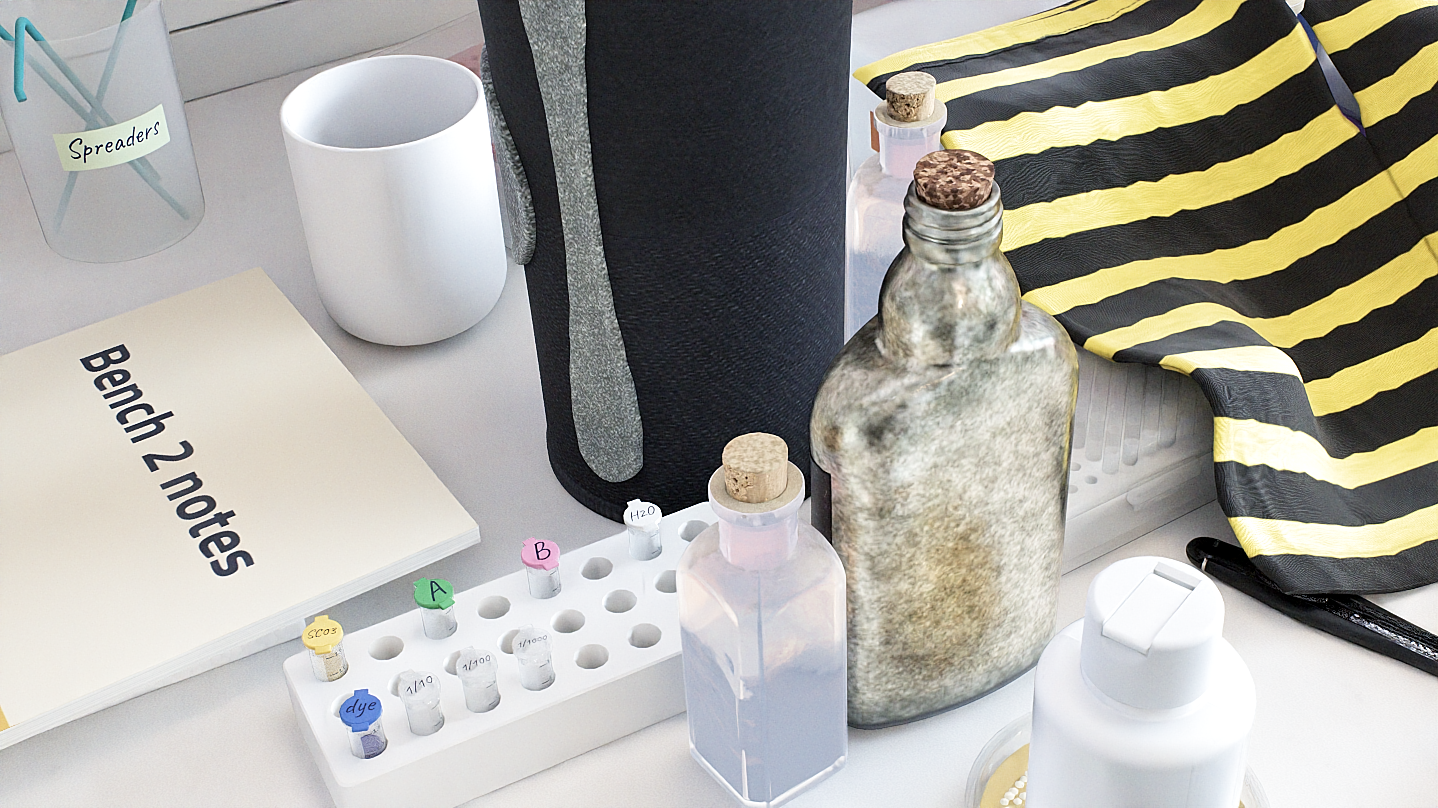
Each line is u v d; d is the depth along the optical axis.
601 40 0.569
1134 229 0.745
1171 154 0.756
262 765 0.610
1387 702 0.610
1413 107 0.747
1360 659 0.625
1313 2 0.781
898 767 0.597
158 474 0.689
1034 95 0.733
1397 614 0.642
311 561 0.646
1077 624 0.438
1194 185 0.759
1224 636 0.637
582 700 0.593
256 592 0.635
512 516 0.705
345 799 0.569
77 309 0.833
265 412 0.717
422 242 0.752
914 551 0.556
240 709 0.631
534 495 0.714
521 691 0.593
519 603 0.625
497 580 0.635
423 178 0.737
